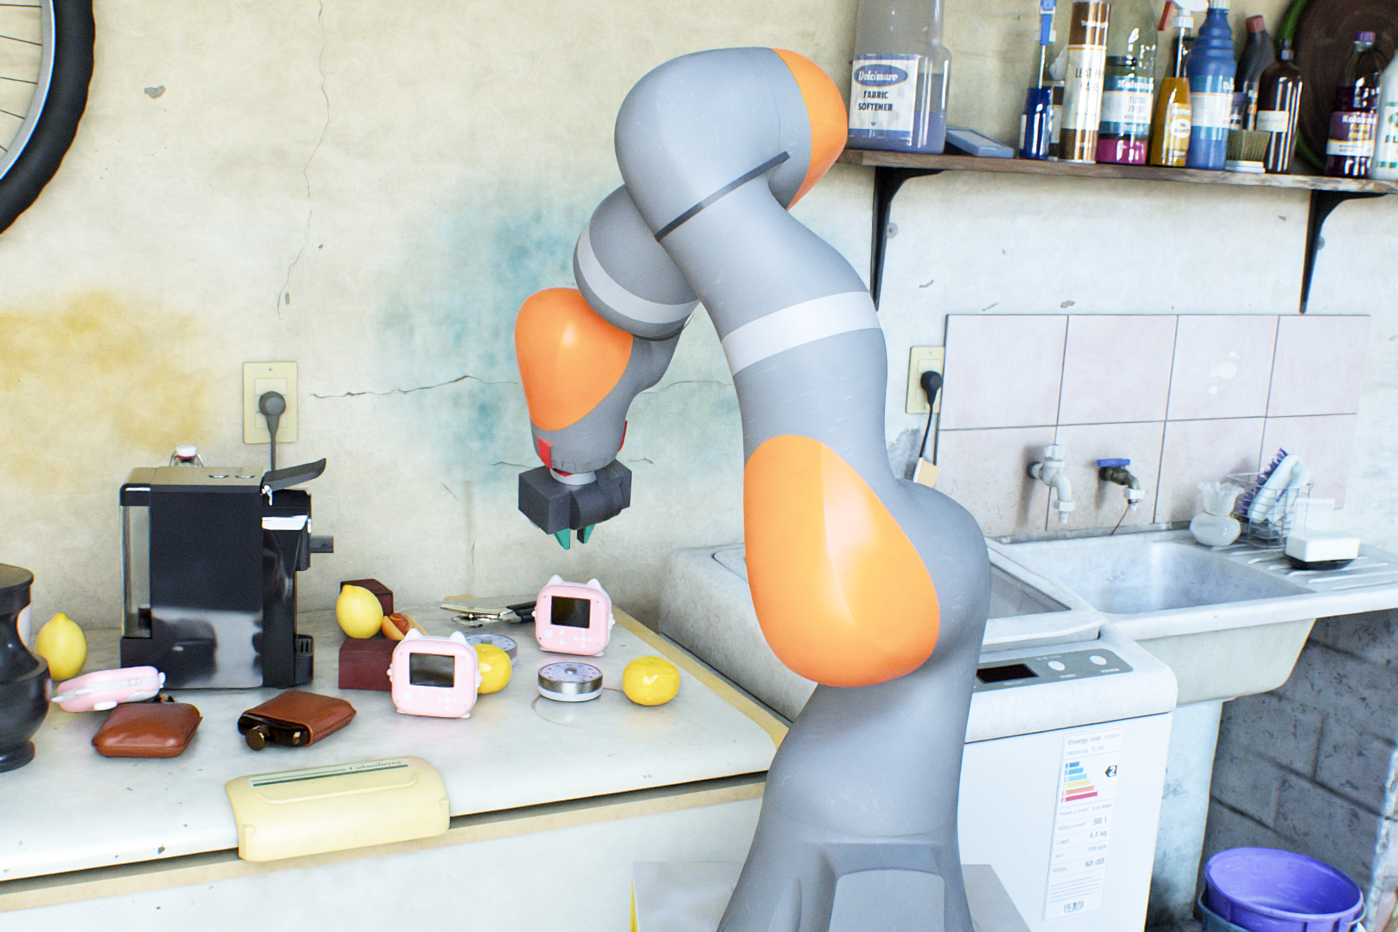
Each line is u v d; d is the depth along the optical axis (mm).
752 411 1331
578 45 2330
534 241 2367
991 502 2849
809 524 1254
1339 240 3110
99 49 2043
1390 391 3271
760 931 1359
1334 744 2990
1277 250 3041
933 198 2664
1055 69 2666
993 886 1581
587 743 1788
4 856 1470
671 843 1802
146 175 2103
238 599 1862
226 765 1671
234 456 2238
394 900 1661
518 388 2408
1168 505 3044
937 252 2692
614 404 1687
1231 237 2981
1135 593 2994
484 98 2285
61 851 1491
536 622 2080
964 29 2618
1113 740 2114
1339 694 2979
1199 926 3321
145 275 2131
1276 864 2995
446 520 2403
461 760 1720
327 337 2260
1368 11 2936
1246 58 2849
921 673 1350
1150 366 2946
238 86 2130
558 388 1655
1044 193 2765
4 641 1603
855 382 1303
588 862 1758
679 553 2334
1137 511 3012
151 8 2060
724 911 1501
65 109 1943
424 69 2237
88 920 1519
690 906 1507
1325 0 2884
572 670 1935
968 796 2021
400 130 2241
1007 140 2705
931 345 2729
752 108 1323
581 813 1736
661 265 1476
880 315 2669
